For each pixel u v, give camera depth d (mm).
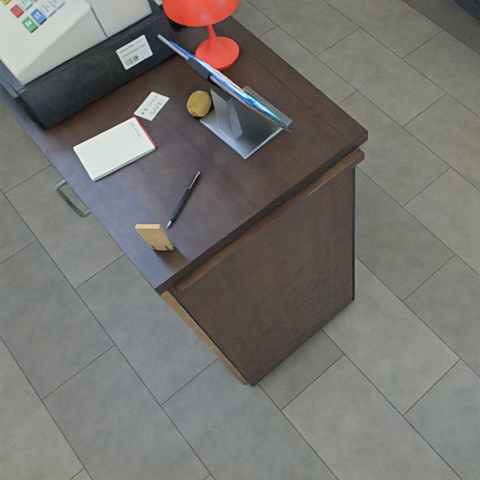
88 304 1867
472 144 2168
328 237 1298
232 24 1196
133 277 1912
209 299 1079
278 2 2558
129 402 1714
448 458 1631
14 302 1872
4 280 1911
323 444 1652
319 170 1029
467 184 2081
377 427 1673
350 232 1380
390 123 2220
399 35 2452
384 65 2368
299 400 1713
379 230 1991
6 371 1762
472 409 1696
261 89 1109
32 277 1915
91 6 968
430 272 1912
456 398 1712
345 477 1609
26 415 1698
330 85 2317
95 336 1814
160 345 1798
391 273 1912
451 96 2284
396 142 2175
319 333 1813
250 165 1022
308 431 1670
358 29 2472
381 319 1834
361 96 2288
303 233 1179
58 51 980
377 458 1632
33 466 1630
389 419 1684
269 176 1010
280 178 1008
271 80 1120
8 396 1725
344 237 1375
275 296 1321
